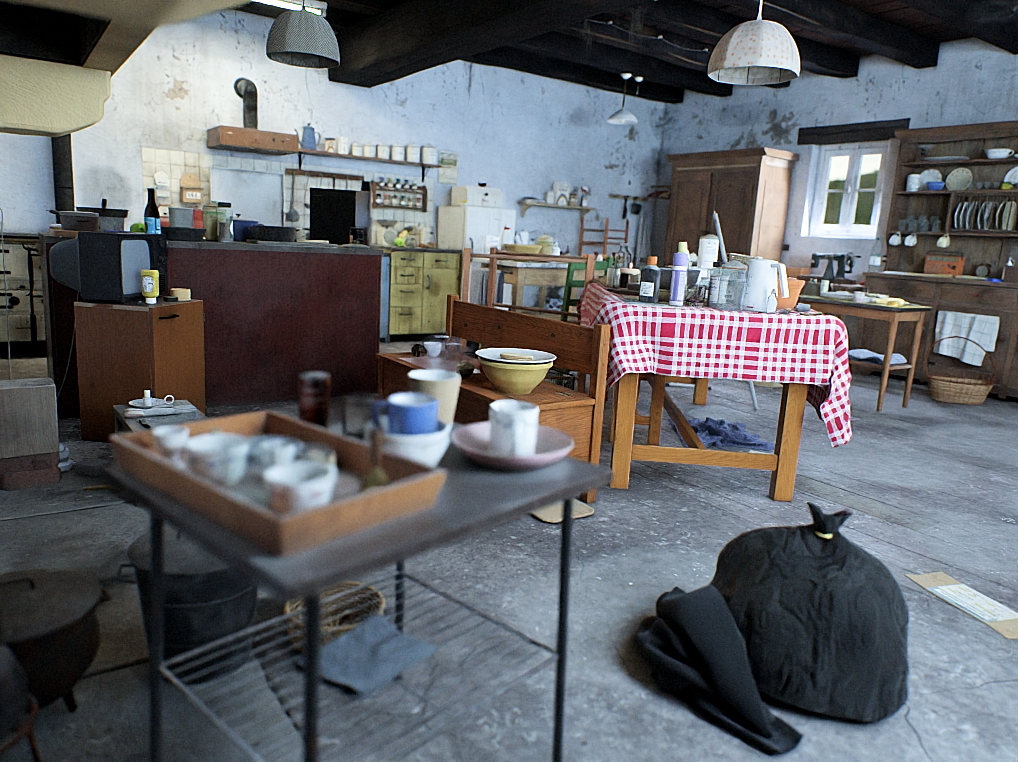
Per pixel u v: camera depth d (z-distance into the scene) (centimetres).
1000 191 554.9
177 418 268.2
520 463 117.4
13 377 438.8
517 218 772.6
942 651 192.7
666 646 169.7
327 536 90.2
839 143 698.7
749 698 154.9
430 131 697.5
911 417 476.2
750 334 279.1
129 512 251.4
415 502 101.1
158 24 101.9
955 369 571.8
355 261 428.6
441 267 668.3
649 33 611.3
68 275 313.2
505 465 118.1
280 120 618.1
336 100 641.4
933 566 246.2
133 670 164.7
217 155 595.6
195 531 93.4
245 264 393.7
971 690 175.9
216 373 396.0
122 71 547.9
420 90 684.2
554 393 282.3
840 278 655.2
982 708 169.1
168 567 152.1
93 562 214.1
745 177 710.1
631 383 295.9
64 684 141.7
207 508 95.0
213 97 586.0
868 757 150.4
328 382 131.7
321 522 88.4
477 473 120.5
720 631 163.1
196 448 106.7
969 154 593.0
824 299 510.8
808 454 373.9
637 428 406.6
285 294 409.0
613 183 837.4
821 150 713.0
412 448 114.9
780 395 523.3
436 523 98.9
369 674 121.6
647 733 153.6
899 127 639.0
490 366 270.0
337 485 108.8
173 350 328.0
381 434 101.4
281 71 611.6
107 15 98.3
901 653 161.0
